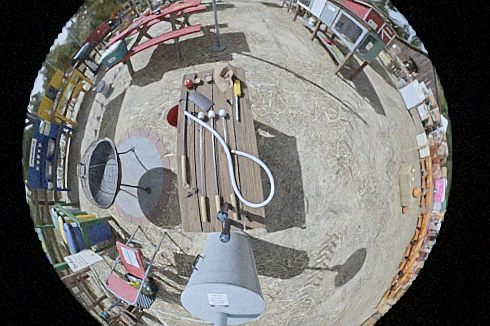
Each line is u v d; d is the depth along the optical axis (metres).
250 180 0.586
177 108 1.132
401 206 1.054
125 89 1.422
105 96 1.424
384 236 0.972
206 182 0.583
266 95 1.367
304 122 1.313
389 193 1.135
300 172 1.211
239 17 1.820
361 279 0.811
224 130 0.611
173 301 0.845
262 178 1.199
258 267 1.021
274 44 1.586
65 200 0.970
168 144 1.251
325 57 1.597
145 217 1.093
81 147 1.235
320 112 1.346
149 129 1.283
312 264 1.004
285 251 1.056
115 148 0.750
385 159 1.250
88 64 1.215
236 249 0.738
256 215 0.557
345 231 1.071
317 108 1.355
